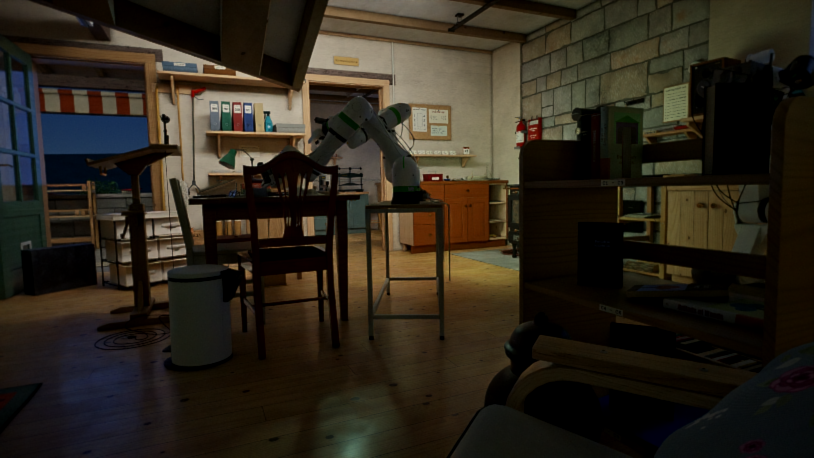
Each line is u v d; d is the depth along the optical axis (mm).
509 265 4448
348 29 5160
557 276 1462
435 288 3522
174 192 2444
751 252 2495
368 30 5207
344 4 4463
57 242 6210
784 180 765
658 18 3889
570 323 1497
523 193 1387
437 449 1351
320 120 2850
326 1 2432
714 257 1245
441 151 5803
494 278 3857
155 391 1791
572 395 993
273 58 3043
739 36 3313
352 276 4085
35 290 3566
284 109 5078
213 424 1525
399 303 3084
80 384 1873
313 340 2360
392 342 2303
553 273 1455
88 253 3911
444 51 5824
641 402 1186
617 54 4291
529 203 1398
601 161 1382
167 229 4013
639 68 4082
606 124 1358
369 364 2019
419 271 4259
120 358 2161
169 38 2561
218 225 4691
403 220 5601
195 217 4786
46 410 1651
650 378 595
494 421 607
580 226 1333
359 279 3941
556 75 5042
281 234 5058
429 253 5423
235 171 4657
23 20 4113
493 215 6147
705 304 1021
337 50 5273
